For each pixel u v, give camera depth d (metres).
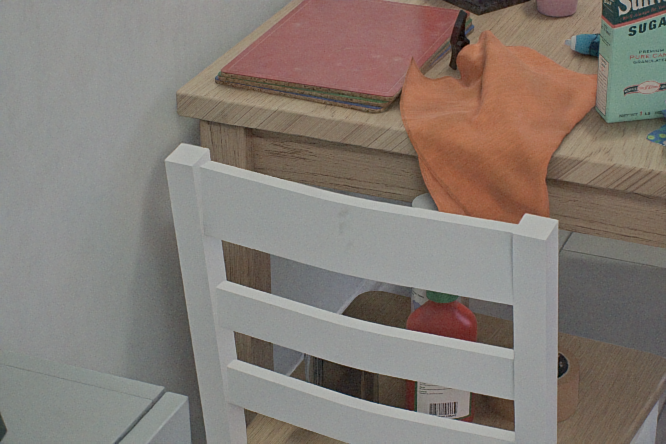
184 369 2.169
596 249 3.159
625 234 1.831
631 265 3.103
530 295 1.463
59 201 1.799
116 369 1.991
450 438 1.610
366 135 1.860
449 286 1.497
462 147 1.808
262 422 1.859
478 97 1.894
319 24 2.076
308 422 1.678
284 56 1.984
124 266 1.964
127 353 2.010
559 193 1.842
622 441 1.822
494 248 1.463
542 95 1.863
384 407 1.638
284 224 1.546
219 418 1.739
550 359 1.511
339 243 1.522
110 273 1.935
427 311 1.781
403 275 1.510
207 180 1.574
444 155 1.825
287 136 1.950
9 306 1.741
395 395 1.904
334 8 2.126
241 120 1.917
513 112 1.819
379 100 1.880
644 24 1.798
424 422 1.615
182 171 1.567
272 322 1.629
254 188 1.548
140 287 2.012
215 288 1.650
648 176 1.746
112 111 1.873
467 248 1.473
